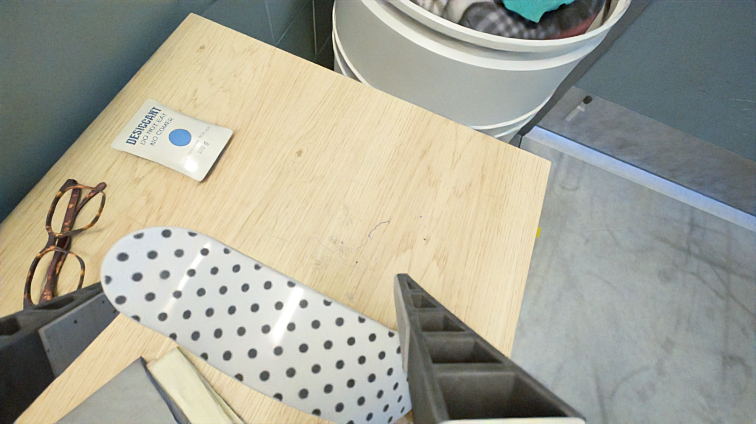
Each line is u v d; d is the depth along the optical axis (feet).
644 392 4.044
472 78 1.964
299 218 1.290
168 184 1.264
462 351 0.281
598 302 4.362
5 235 1.126
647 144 4.720
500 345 1.231
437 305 0.331
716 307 4.581
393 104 1.539
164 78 1.417
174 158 1.244
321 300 0.339
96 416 0.950
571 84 4.103
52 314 0.296
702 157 4.584
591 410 3.886
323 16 3.202
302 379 0.323
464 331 0.289
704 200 5.181
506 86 2.039
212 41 1.517
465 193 1.431
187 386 1.023
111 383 0.997
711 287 4.679
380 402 0.360
